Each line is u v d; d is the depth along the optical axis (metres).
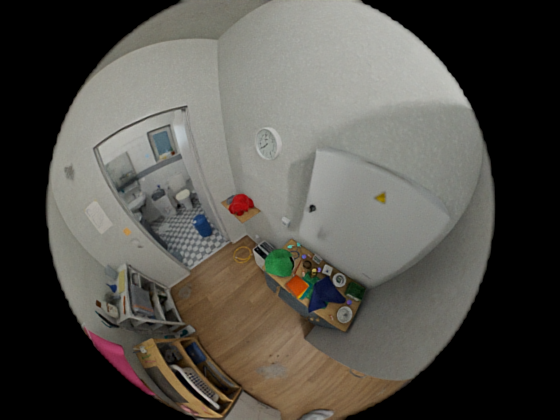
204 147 0.950
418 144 0.178
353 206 0.377
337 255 0.547
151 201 2.142
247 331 0.936
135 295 0.461
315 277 0.757
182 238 1.986
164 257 1.044
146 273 0.869
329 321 0.500
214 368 0.441
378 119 0.254
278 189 0.875
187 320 0.916
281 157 0.699
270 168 0.822
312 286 0.707
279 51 0.284
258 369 0.540
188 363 0.310
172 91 0.468
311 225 0.593
